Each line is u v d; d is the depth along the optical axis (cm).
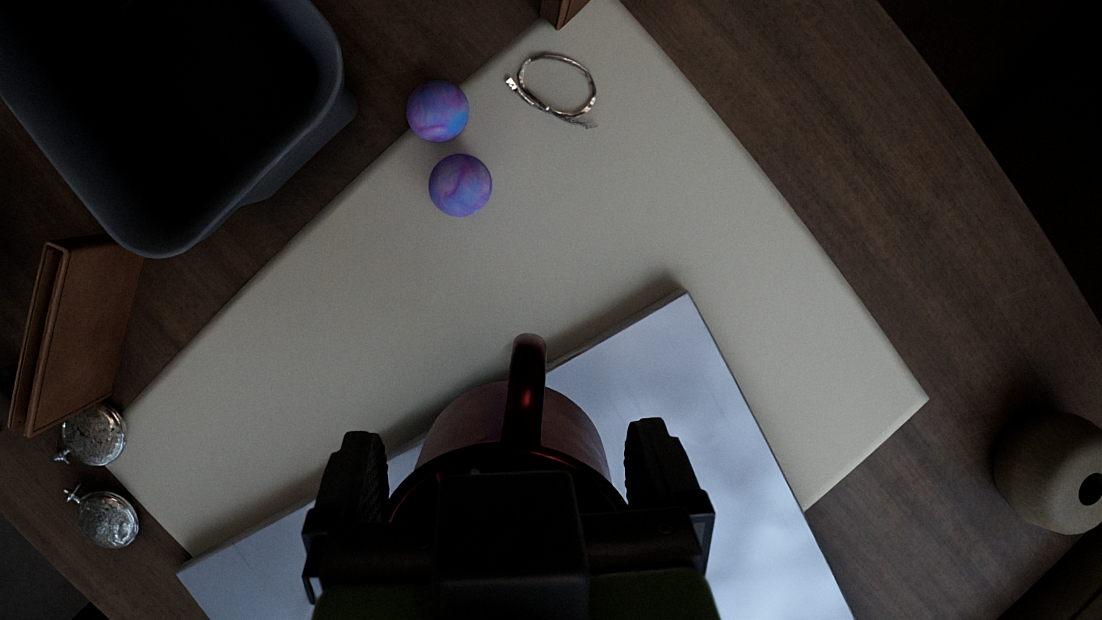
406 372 43.2
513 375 23.3
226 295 42.1
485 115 41.2
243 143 40.4
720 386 42.4
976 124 131.3
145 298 41.8
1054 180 93.4
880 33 41.5
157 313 42.0
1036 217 90.6
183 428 43.1
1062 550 47.8
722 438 42.9
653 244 42.8
